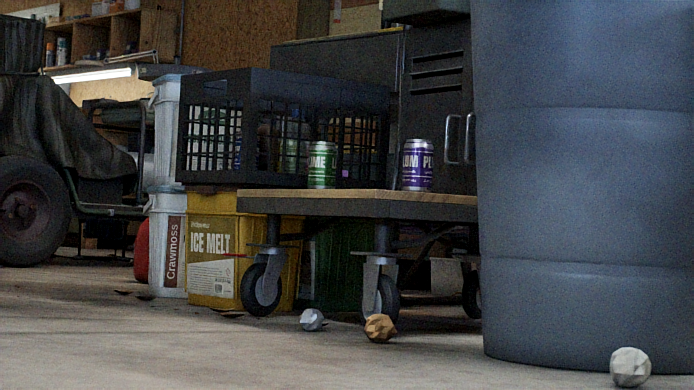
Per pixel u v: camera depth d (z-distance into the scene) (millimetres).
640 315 2119
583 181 2122
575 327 2138
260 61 8466
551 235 2154
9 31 5210
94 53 9913
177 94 3555
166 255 3553
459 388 1807
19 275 4415
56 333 2319
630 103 2099
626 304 2118
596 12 2102
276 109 3550
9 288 3622
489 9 2246
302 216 3267
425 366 2087
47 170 5097
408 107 3285
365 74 4783
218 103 3227
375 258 2627
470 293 3323
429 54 3207
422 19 3168
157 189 3556
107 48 9537
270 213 2948
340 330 2751
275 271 3044
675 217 2116
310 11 8119
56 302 3146
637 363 1901
